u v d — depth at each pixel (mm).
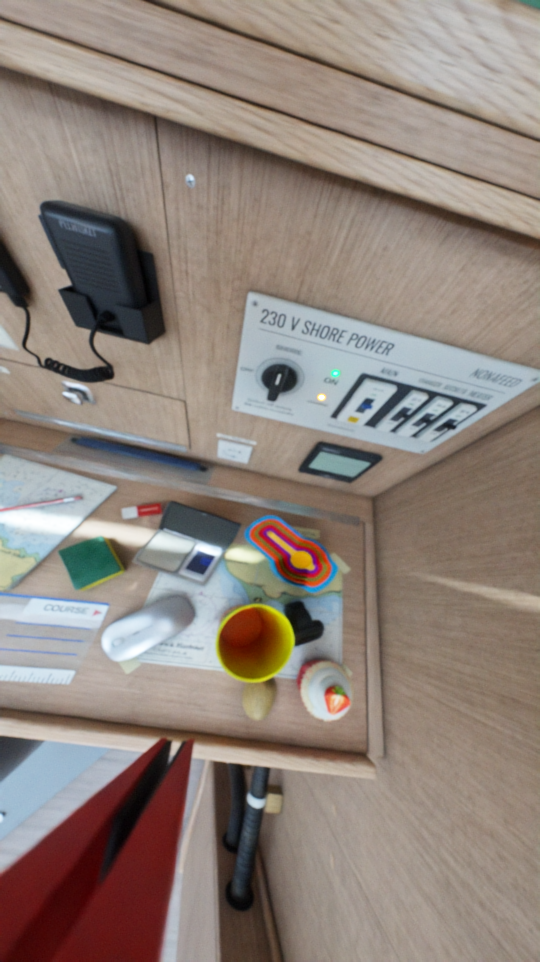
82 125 152
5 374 371
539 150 121
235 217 178
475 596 271
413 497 427
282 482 533
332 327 228
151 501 447
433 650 294
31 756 721
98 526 403
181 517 393
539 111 113
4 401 437
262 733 295
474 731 229
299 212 171
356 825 308
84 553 354
